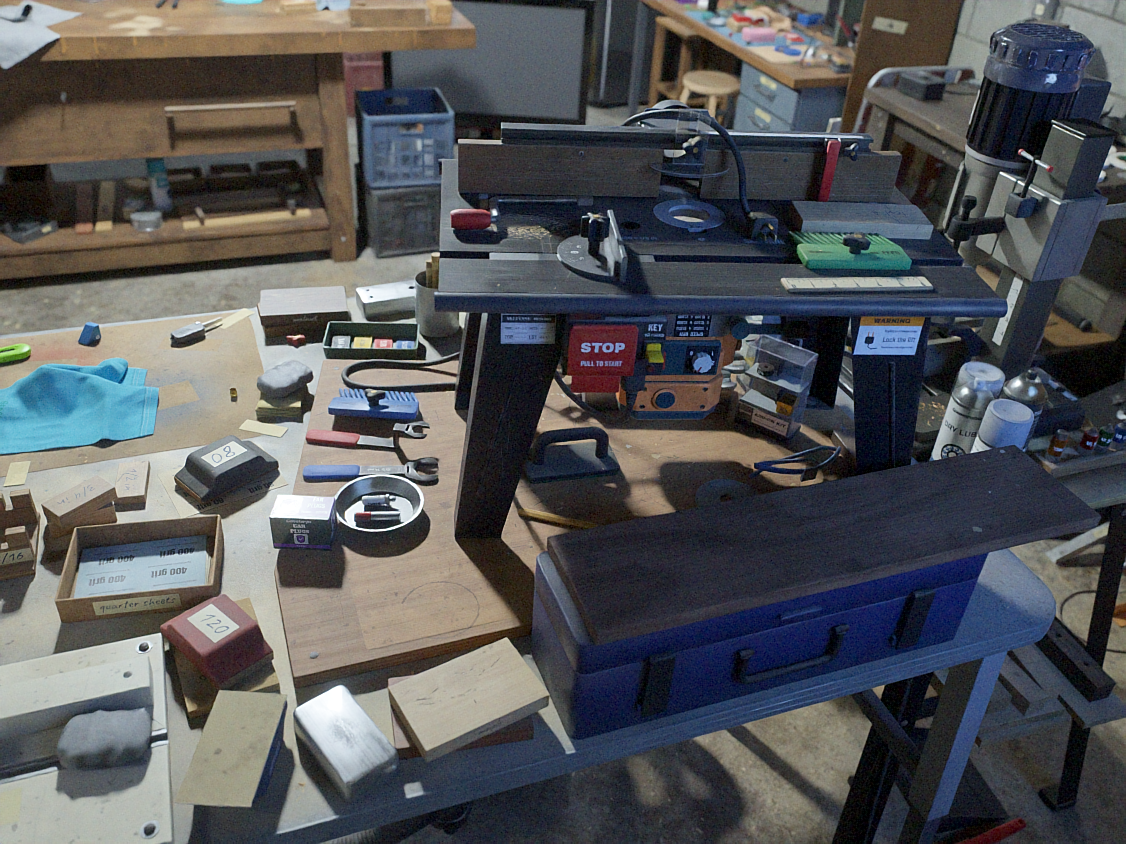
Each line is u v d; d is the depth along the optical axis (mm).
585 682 977
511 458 1185
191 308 3533
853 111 3804
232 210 3803
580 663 962
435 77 4977
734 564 1026
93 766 946
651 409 1332
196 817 932
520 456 1185
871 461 1239
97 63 3243
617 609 963
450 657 1108
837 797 2053
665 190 1291
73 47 3120
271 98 3488
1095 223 1509
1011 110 1513
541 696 1023
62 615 1107
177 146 3469
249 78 3427
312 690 1059
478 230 1154
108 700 983
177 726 1012
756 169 1255
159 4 3436
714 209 1249
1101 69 3229
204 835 917
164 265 3786
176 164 4604
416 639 1101
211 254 3712
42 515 1257
